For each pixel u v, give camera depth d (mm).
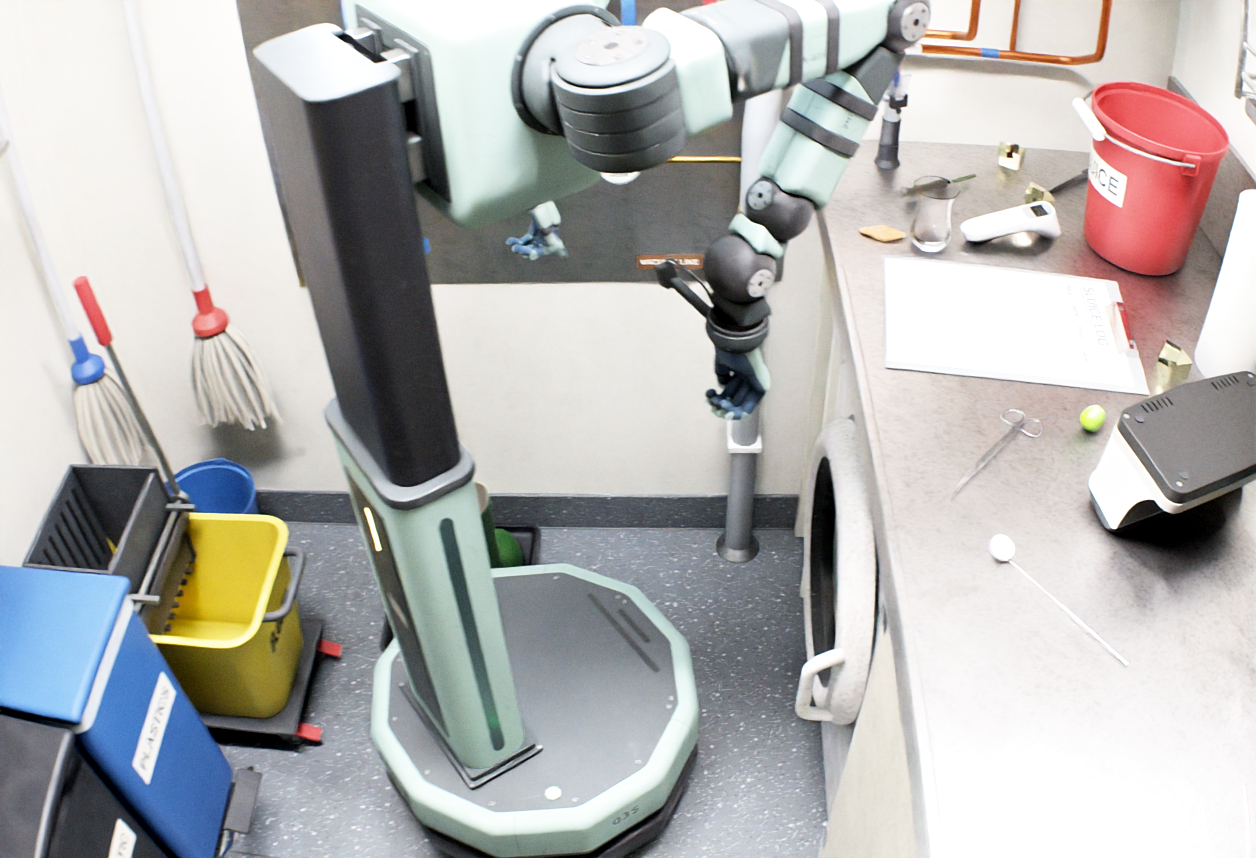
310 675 1950
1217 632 876
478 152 891
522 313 1857
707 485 2129
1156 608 905
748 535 2119
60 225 1698
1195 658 857
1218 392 949
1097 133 1207
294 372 1966
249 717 1780
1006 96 1531
